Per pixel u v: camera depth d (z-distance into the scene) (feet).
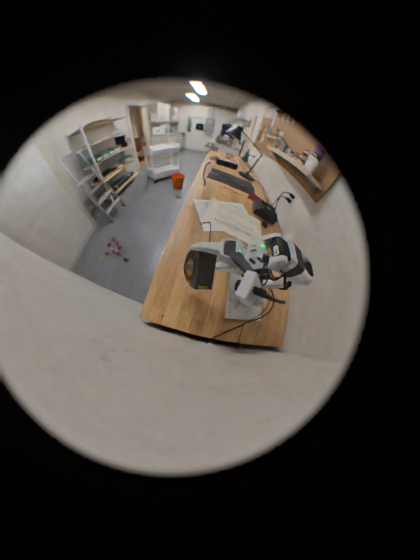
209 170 1.934
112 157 4.193
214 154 2.573
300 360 0.393
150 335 0.778
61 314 0.382
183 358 0.517
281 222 1.432
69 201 2.813
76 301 0.734
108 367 0.244
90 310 0.725
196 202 1.492
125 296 4.045
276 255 0.397
